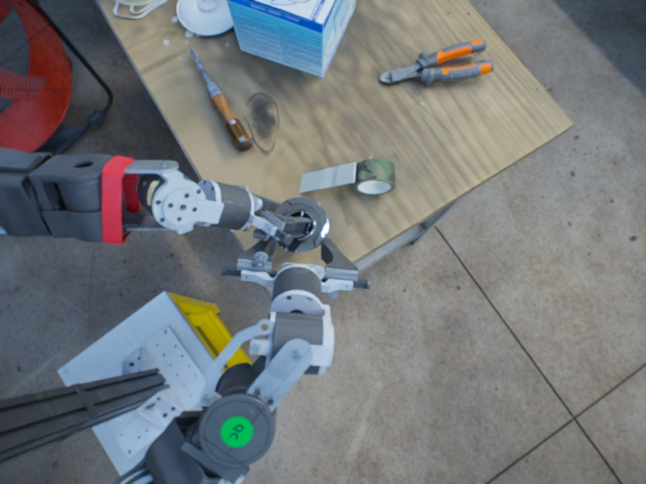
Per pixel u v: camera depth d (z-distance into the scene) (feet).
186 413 1.174
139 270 4.735
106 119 5.245
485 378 4.426
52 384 4.413
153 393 2.617
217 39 2.207
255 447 1.018
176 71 2.155
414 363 4.467
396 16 2.244
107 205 1.232
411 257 4.773
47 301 4.643
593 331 4.554
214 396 1.055
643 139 5.167
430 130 2.065
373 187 1.955
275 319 1.095
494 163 2.017
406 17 2.244
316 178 1.940
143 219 1.395
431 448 4.248
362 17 2.242
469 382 4.415
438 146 2.041
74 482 4.168
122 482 1.126
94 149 5.135
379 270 4.734
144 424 2.851
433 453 4.235
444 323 4.577
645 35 5.573
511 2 5.717
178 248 4.803
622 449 4.244
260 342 1.065
